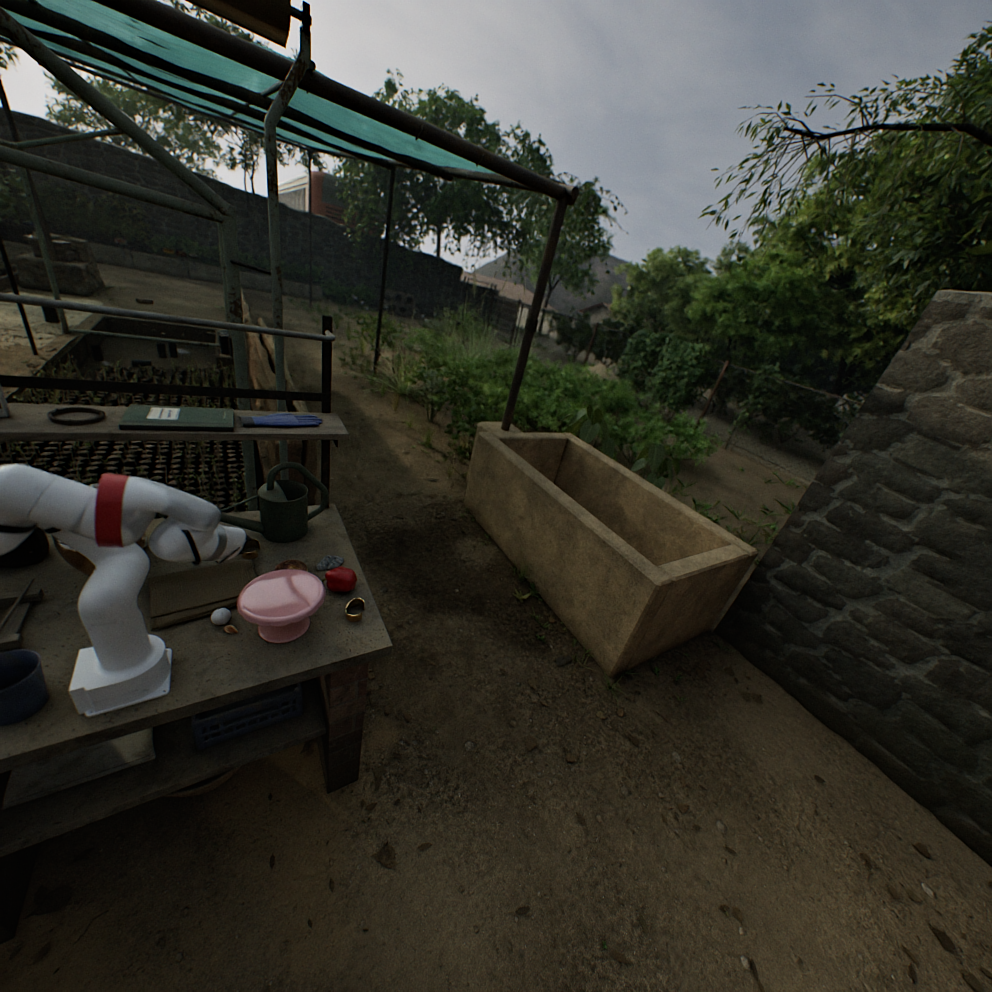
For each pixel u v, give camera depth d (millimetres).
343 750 1358
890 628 1958
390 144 3098
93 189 9766
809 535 2215
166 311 7028
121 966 1027
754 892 1474
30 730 759
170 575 1104
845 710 2142
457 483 3796
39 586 1022
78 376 3745
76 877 1142
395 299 13753
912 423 1847
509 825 1486
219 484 2994
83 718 795
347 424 4441
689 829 1613
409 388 6021
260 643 1021
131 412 1067
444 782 1562
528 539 2704
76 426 975
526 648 2238
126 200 10121
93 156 9522
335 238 12711
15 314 5126
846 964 1355
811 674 2259
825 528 2148
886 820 1832
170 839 1252
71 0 1833
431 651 2081
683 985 1224
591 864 1439
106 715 809
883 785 1977
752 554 2374
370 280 13787
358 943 1151
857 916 1484
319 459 3605
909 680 1916
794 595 2300
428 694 1870
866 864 1650
